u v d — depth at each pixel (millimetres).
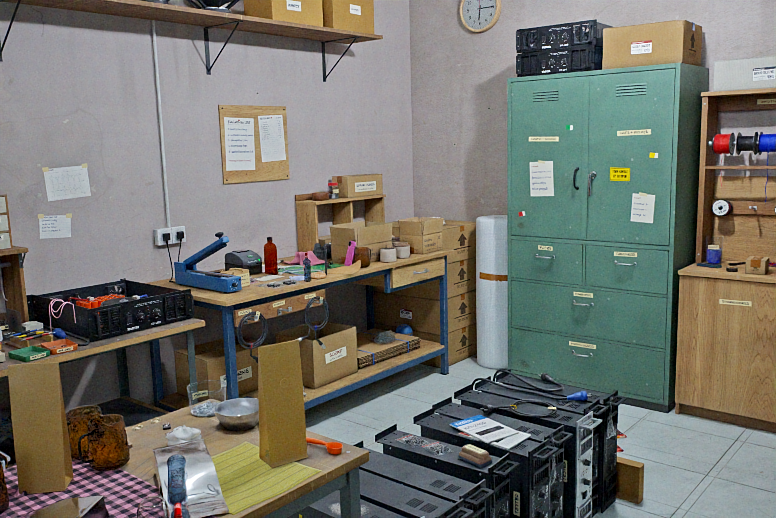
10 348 2975
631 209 4099
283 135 4619
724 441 3750
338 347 4233
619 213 4148
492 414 2925
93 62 3635
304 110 4755
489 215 5290
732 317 3841
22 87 3384
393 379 4884
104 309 3055
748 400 3849
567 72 4252
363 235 4327
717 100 4152
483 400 3085
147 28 3846
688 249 4174
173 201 4056
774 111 4003
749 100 4048
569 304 4433
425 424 2833
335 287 5122
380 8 5239
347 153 5101
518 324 4688
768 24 3962
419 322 5136
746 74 3887
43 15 3429
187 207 4129
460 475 2473
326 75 4881
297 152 4739
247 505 1505
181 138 4061
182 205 4103
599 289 4294
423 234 4644
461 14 5144
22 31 3363
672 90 3863
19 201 3416
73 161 3599
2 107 3324
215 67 4195
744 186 4129
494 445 2617
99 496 1432
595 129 4169
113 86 3727
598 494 3070
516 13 4922
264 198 4558
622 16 4465
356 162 5180
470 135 5297
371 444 3840
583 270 4343
